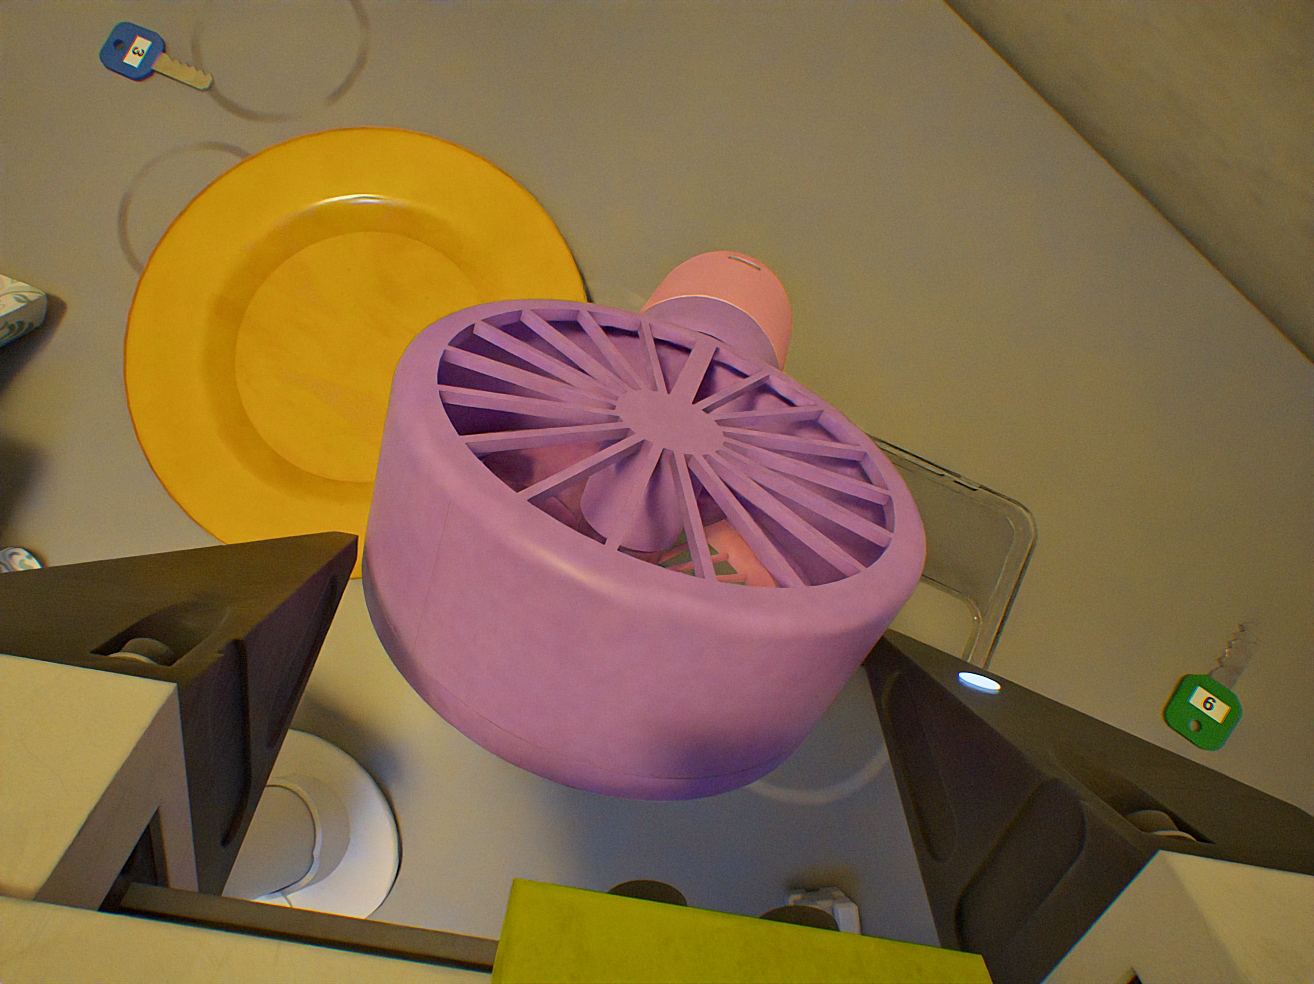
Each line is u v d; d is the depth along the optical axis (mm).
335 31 347
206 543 312
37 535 314
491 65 343
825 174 333
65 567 94
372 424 314
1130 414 315
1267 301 322
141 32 345
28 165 339
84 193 336
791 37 343
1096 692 299
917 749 116
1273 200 295
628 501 108
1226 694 296
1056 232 327
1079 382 317
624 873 291
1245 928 66
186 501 298
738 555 168
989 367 319
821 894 280
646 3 347
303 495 302
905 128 336
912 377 319
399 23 347
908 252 327
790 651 100
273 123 340
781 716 112
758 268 212
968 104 337
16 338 320
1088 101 328
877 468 137
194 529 313
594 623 97
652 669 100
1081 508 310
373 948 68
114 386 323
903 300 324
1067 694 299
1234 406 315
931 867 106
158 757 67
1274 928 66
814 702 115
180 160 338
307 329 320
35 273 331
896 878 290
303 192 320
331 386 316
